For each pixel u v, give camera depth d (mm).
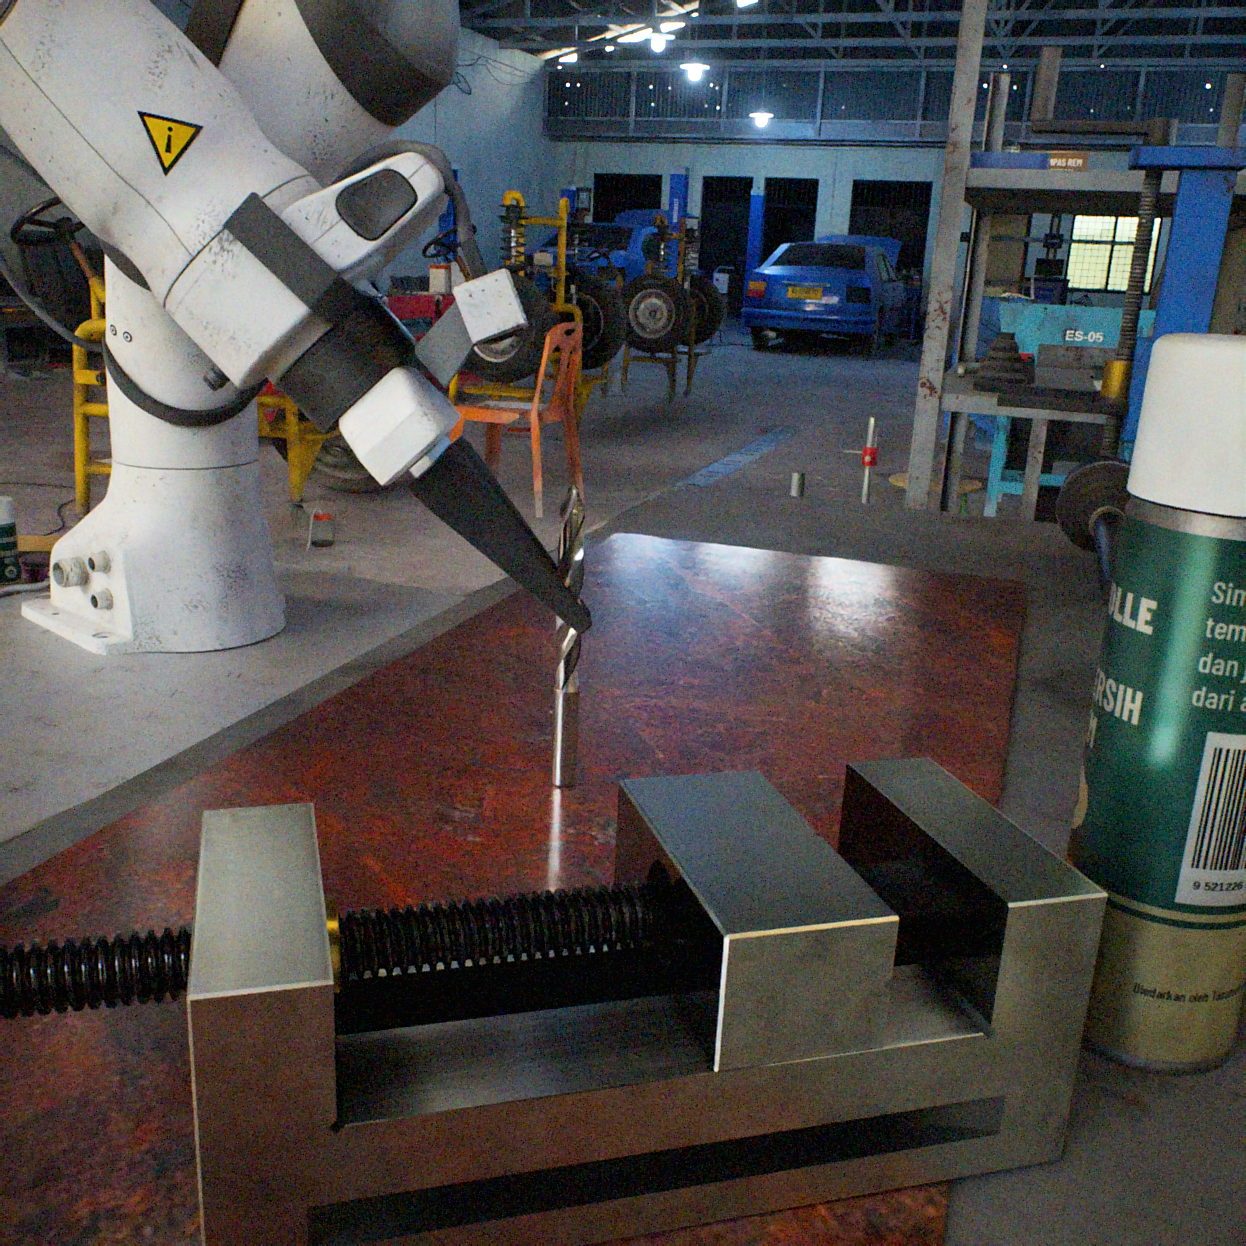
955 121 1870
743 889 339
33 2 489
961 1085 352
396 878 520
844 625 917
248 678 908
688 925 343
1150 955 411
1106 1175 372
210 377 557
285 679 909
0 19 518
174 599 950
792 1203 347
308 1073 293
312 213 514
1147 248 1530
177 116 500
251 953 297
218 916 313
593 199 22141
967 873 357
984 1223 351
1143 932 410
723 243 21659
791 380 12270
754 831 374
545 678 773
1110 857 414
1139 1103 405
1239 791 391
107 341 918
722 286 16606
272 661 947
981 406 1968
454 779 620
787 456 7422
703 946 332
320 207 515
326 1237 312
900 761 432
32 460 6160
